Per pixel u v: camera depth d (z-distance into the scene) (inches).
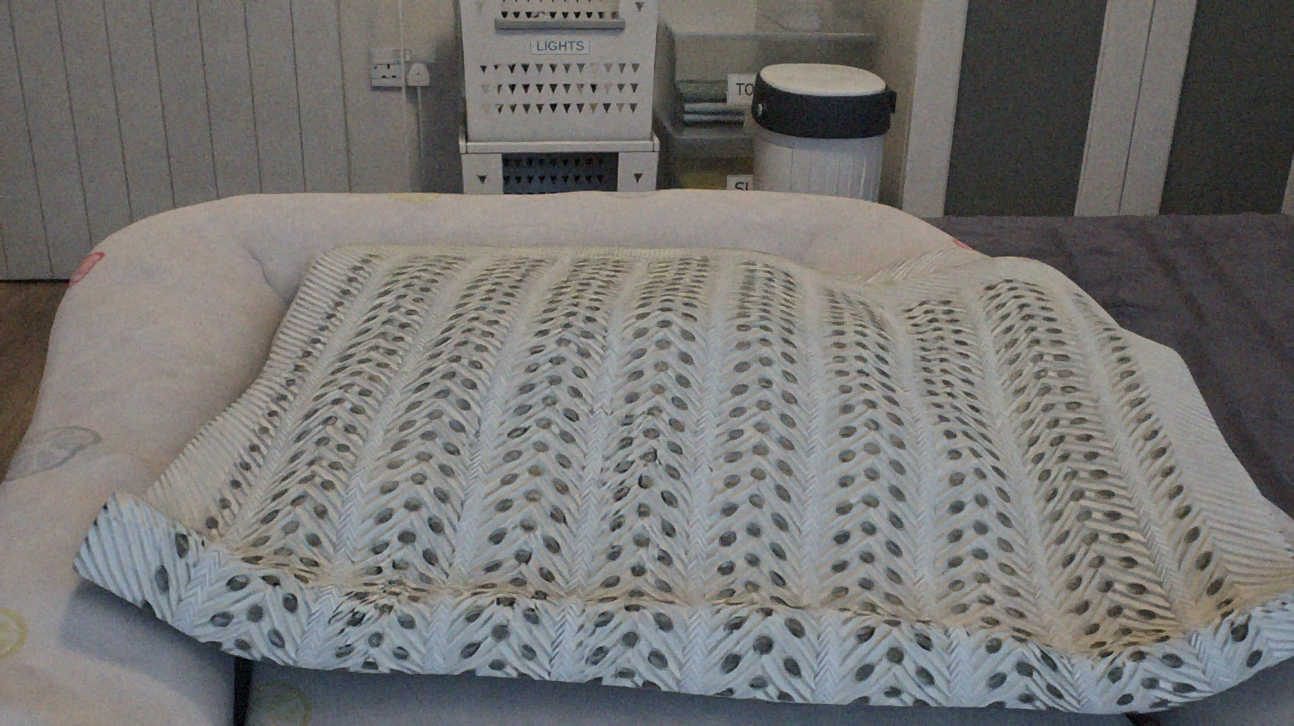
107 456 20.70
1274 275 53.77
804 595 18.90
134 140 106.81
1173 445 20.02
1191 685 16.28
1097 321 24.35
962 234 57.72
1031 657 16.56
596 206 32.96
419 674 18.10
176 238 29.48
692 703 17.60
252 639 16.96
